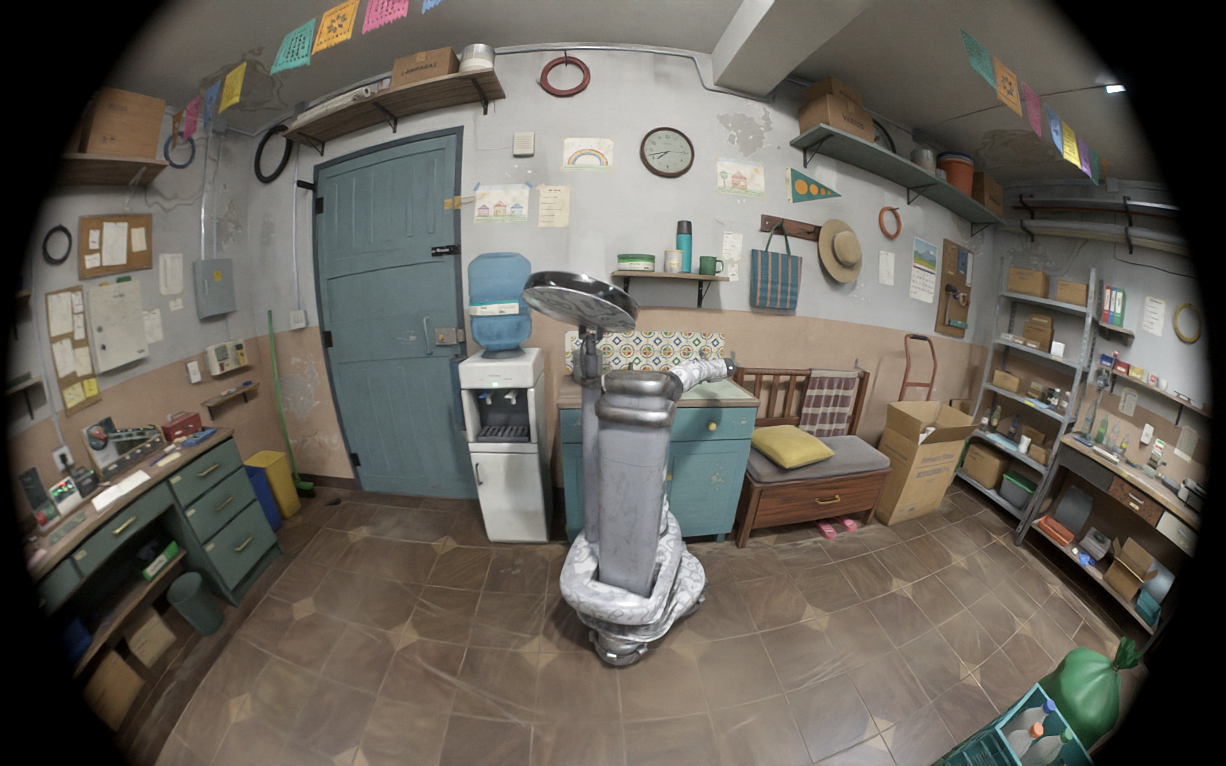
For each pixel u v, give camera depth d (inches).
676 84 48.02
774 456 57.25
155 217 21.12
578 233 58.63
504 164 52.80
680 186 56.11
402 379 66.56
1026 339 48.53
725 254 61.02
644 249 60.30
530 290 27.21
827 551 58.38
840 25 22.01
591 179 55.04
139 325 22.51
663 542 41.11
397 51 35.77
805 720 28.01
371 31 27.55
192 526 26.97
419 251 57.48
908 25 18.66
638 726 30.82
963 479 75.06
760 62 37.26
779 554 59.52
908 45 23.05
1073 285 29.28
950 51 18.42
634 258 54.17
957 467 72.68
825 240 58.14
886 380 72.63
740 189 56.31
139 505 17.14
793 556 58.50
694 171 55.05
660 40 42.39
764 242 60.34
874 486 59.75
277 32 16.35
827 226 57.74
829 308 65.56
